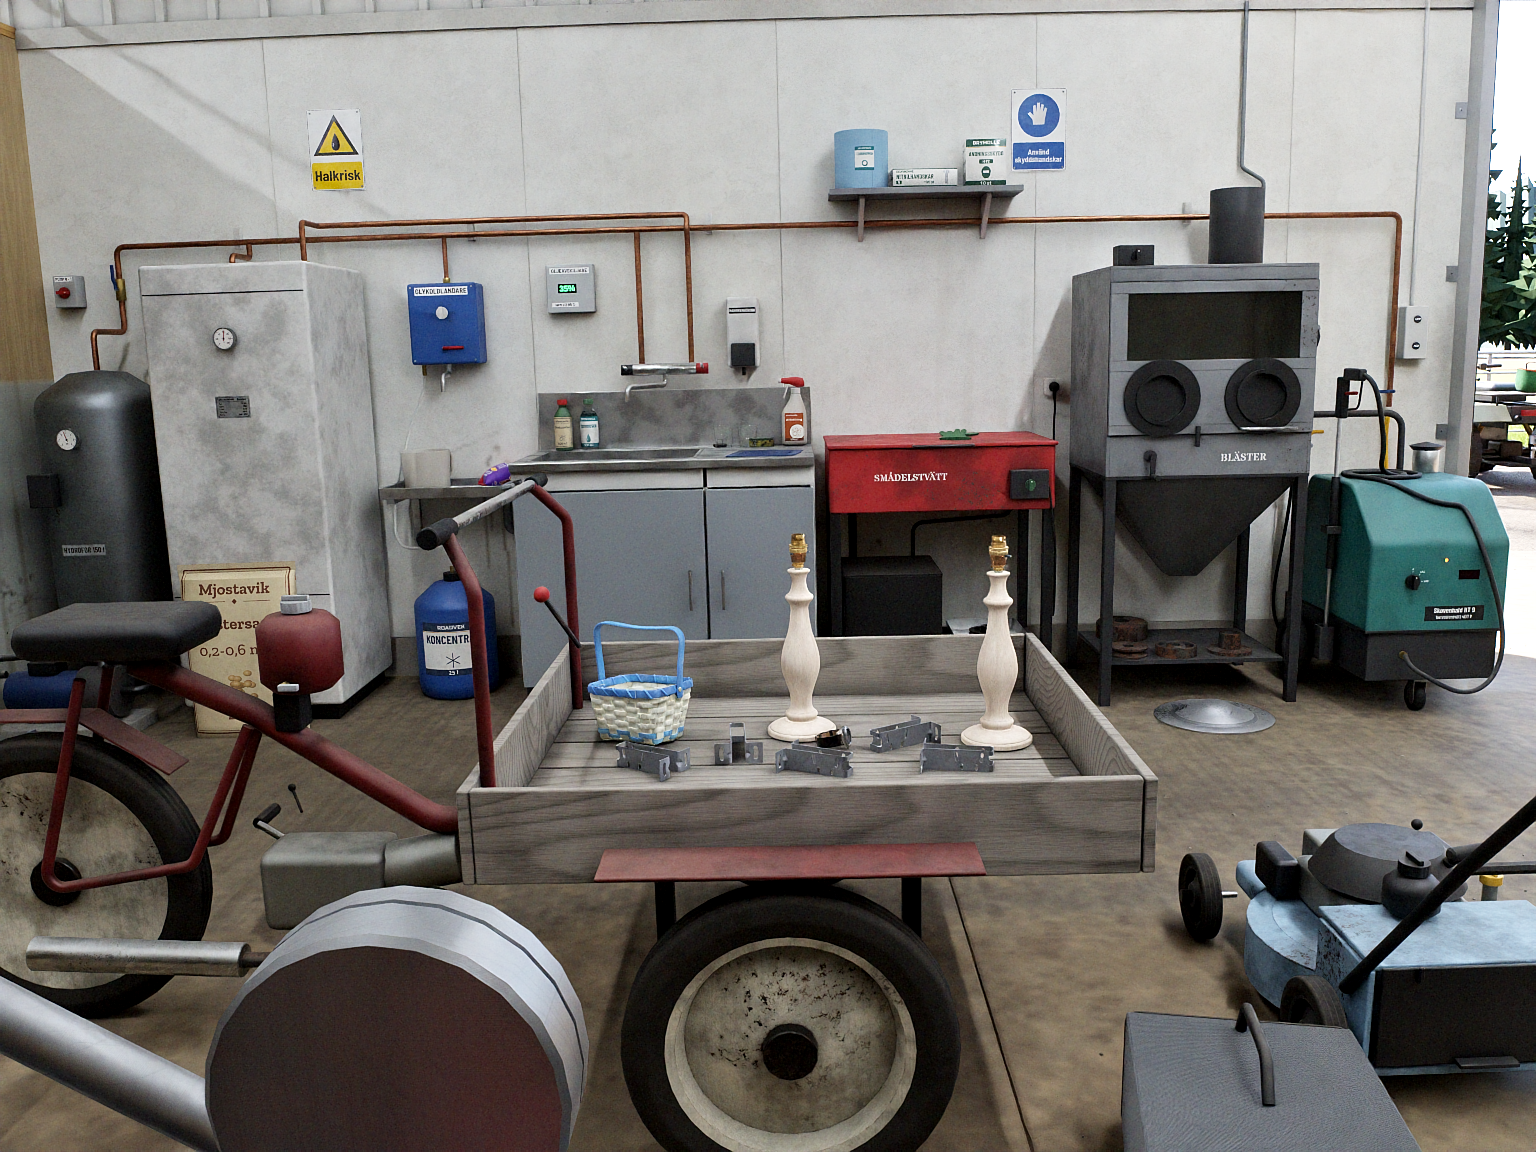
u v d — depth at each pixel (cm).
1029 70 456.0
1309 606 456.6
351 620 449.9
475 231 464.9
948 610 494.1
